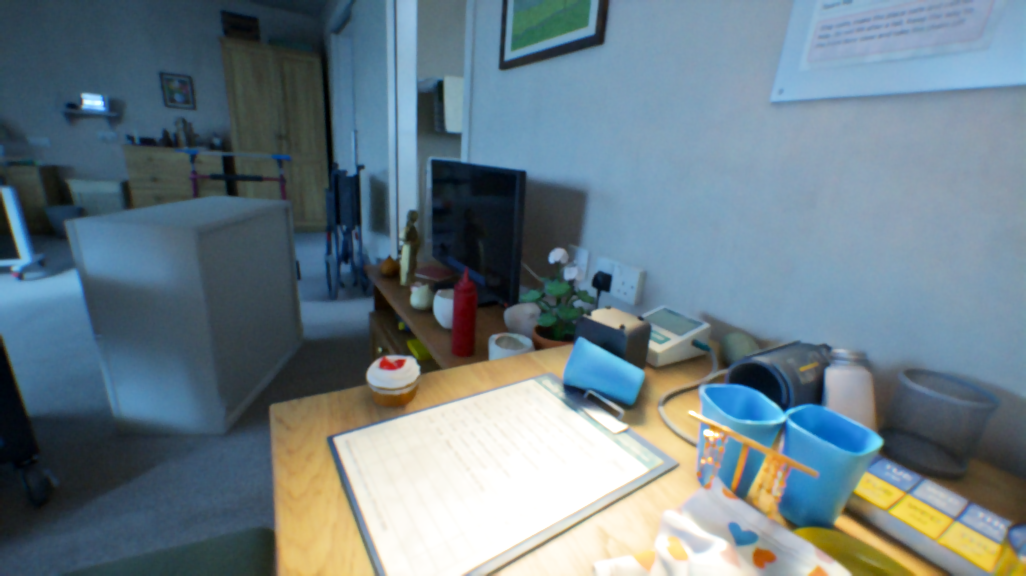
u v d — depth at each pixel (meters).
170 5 4.201
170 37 4.268
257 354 1.783
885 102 0.579
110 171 4.340
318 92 4.552
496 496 0.394
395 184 2.659
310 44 4.867
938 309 0.552
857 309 0.628
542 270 1.342
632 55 0.949
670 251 0.908
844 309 0.642
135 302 1.349
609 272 1.042
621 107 0.992
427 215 3.229
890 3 0.559
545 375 0.624
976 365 0.527
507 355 0.812
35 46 3.848
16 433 1.137
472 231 1.260
